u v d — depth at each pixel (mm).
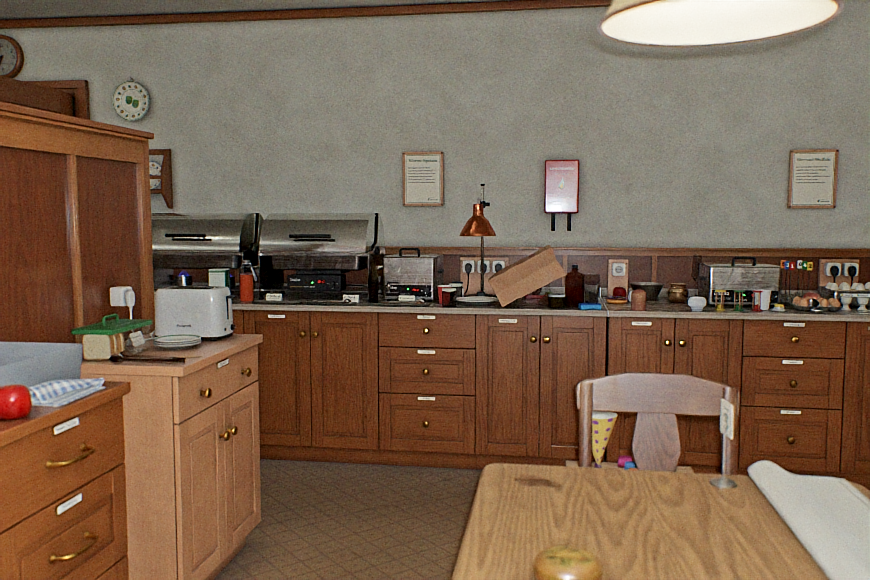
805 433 3728
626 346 3818
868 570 1195
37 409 1769
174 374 2409
